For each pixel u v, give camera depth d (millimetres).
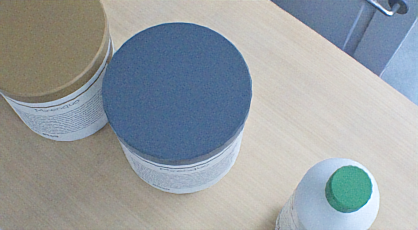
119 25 598
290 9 1836
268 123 557
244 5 608
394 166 540
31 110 469
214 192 531
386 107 564
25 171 537
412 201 527
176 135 420
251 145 548
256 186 533
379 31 1565
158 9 605
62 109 472
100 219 521
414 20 1412
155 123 423
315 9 1729
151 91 433
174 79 437
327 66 581
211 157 439
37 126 512
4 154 544
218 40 450
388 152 546
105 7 607
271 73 577
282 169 540
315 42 591
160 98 431
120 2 609
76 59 443
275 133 553
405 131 554
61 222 519
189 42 449
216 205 526
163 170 452
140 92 433
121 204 526
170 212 524
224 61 443
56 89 434
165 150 415
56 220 520
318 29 1805
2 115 559
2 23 456
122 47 447
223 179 536
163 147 416
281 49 588
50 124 499
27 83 435
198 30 453
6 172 537
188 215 523
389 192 530
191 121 424
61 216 521
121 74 438
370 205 375
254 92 569
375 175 537
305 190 385
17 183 533
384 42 1587
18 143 548
